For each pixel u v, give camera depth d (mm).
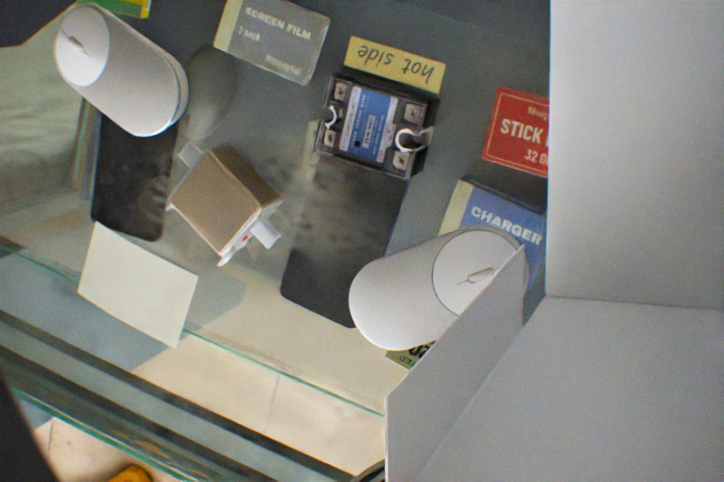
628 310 536
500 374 449
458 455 370
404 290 582
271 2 771
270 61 782
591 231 548
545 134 719
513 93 720
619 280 548
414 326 586
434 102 560
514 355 473
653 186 530
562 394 425
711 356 463
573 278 557
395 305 586
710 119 511
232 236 605
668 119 519
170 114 615
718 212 520
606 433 384
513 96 721
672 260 535
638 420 395
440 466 361
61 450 2001
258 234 613
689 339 487
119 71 617
